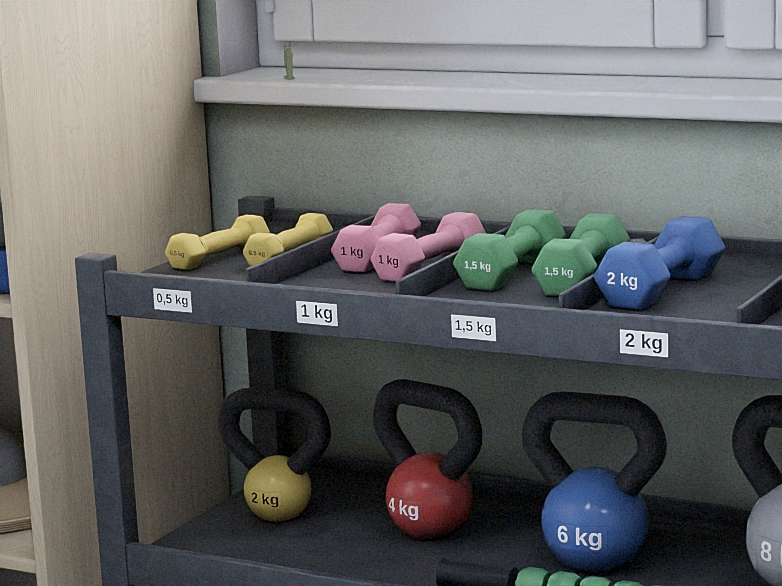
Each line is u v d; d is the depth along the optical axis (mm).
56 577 2410
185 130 2584
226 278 2272
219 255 2391
